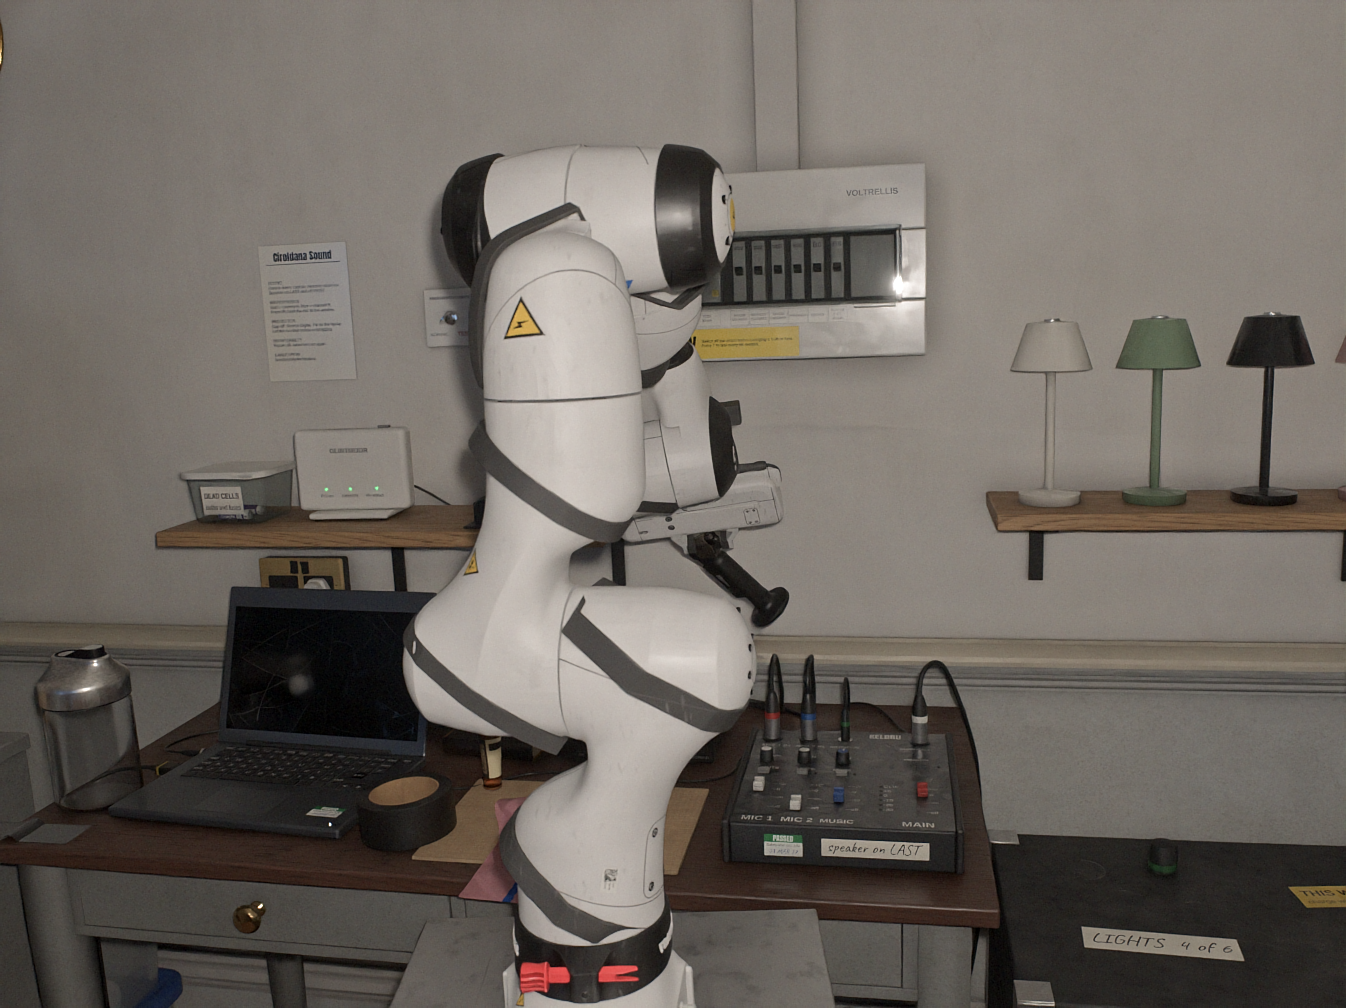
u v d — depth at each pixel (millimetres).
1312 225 1494
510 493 766
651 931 829
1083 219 1545
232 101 1739
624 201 797
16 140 1819
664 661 768
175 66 1747
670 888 1170
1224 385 1549
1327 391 1526
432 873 1220
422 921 1270
